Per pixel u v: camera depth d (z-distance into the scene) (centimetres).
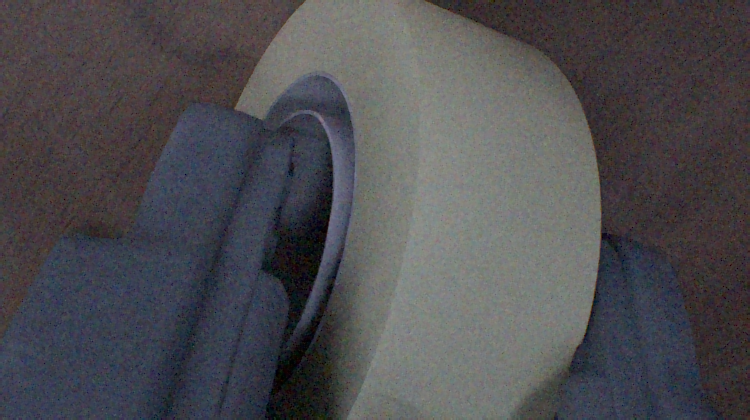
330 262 8.0
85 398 5.1
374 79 8.0
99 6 10.1
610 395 6.8
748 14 11.8
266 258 7.1
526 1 11.1
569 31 11.5
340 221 8.1
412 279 6.8
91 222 12.4
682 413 6.7
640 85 12.4
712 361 17.9
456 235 7.0
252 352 6.0
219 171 7.3
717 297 16.3
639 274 8.1
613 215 14.2
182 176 7.1
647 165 13.5
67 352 5.3
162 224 6.6
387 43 7.9
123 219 12.4
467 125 7.3
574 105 8.3
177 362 5.6
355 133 8.1
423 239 6.8
